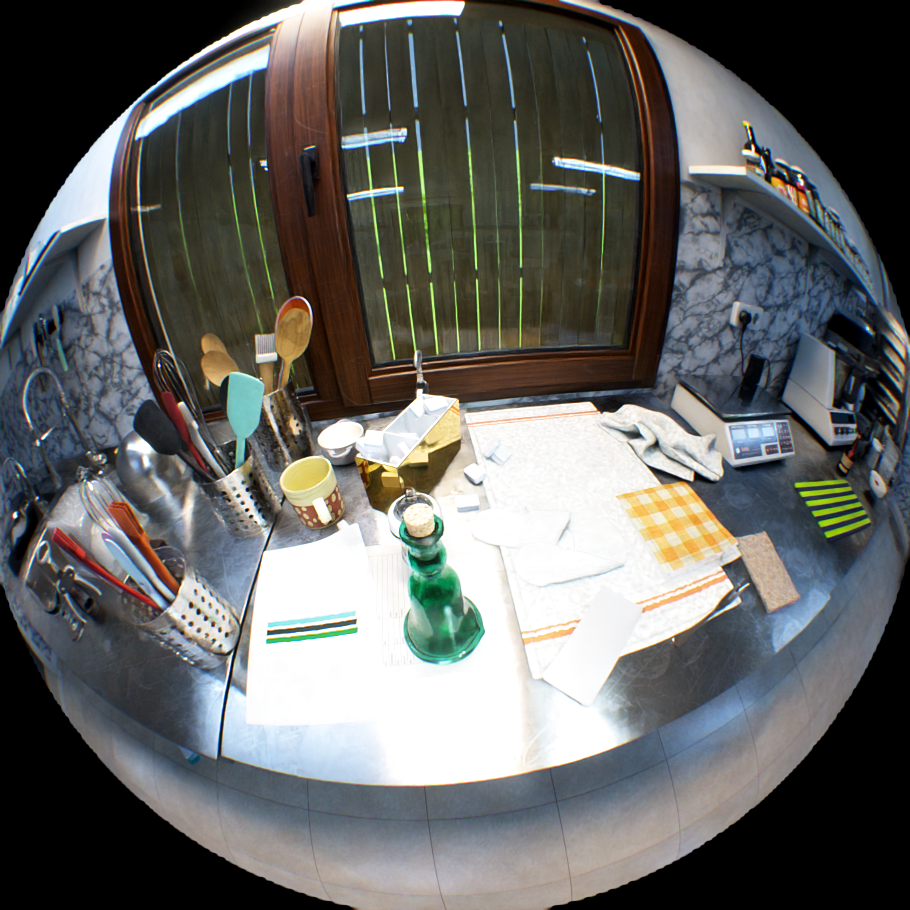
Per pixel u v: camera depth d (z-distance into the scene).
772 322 0.708
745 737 0.522
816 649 0.631
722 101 0.258
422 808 0.613
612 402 0.788
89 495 0.638
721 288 0.649
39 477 0.713
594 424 0.701
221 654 0.306
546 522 0.465
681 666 0.275
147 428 0.384
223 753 0.204
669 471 0.545
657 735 0.705
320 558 0.457
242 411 0.401
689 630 0.304
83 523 0.668
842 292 0.581
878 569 0.609
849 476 0.501
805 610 0.256
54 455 0.680
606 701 0.266
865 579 0.674
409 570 0.439
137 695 0.222
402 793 0.661
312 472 0.541
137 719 0.188
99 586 0.361
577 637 0.327
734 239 0.557
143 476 0.542
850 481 0.484
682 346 0.755
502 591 0.402
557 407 0.772
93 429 0.674
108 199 0.303
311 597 0.402
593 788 0.605
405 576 0.431
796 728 0.353
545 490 0.545
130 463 0.519
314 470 0.540
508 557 0.442
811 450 0.633
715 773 0.456
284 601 0.395
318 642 0.348
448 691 0.300
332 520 0.513
